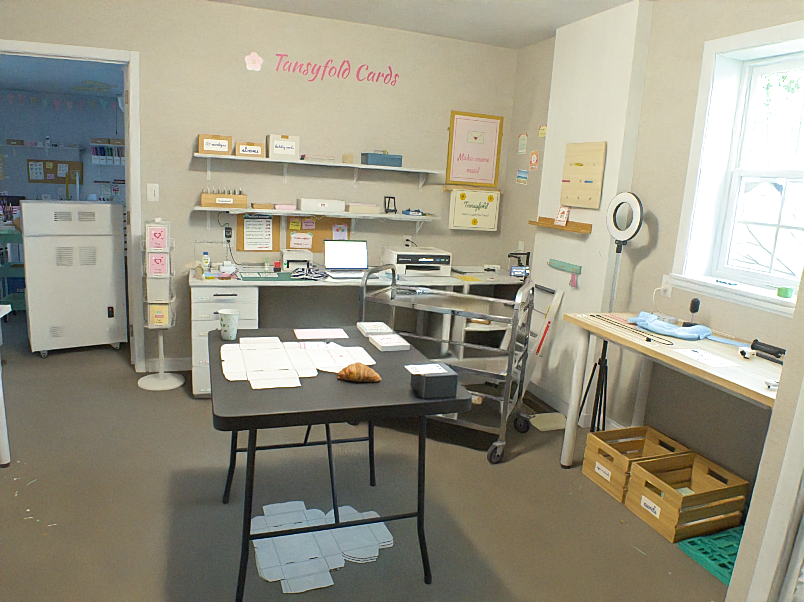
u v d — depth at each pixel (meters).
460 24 3.644
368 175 4.028
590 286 3.307
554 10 3.202
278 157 3.594
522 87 4.151
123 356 4.064
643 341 2.311
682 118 2.757
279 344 2.136
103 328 4.073
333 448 2.909
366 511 2.367
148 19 3.344
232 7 3.489
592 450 2.738
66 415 3.037
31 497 2.255
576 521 2.383
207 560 1.983
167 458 2.676
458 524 2.316
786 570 1.547
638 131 3.048
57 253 3.867
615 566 2.093
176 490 2.411
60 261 3.848
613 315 2.758
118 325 4.133
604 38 3.142
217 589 1.844
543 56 3.886
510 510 2.442
